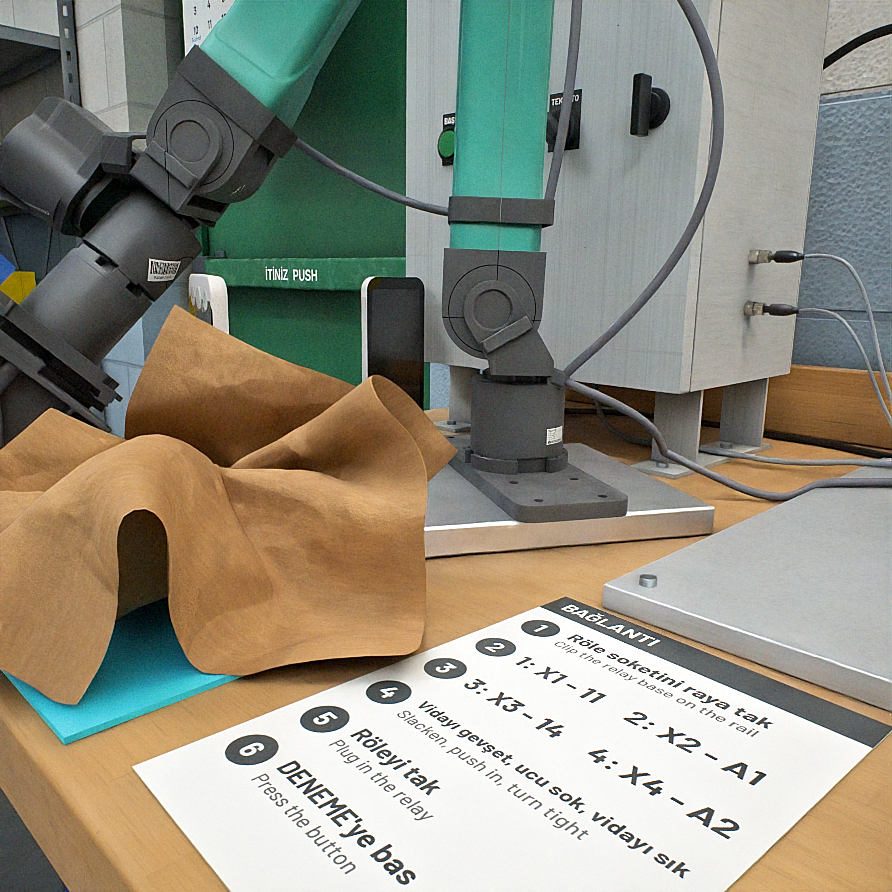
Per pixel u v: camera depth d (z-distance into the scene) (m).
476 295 0.473
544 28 0.457
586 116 0.596
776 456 0.694
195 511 0.308
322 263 1.484
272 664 0.300
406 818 0.225
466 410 0.805
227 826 0.221
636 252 0.582
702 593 0.360
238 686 0.297
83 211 0.491
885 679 0.285
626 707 0.285
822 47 0.646
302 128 1.577
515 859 0.210
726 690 0.297
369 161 1.447
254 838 0.216
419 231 0.742
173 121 0.457
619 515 0.450
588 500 0.447
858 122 0.725
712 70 0.411
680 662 0.318
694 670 0.312
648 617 0.354
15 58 2.081
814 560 0.404
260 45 0.460
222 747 0.257
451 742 0.262
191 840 0.215
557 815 0.227
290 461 0.372
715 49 0.532
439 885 0.200
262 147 0.507
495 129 0.469
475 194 0.474
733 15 0.541
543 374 0.481
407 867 0.206
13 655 0.278
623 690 0.296
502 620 0.357
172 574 0.279
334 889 0.199
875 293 0.735
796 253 0.591
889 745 0.265
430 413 0.884
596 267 0.608
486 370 0.518
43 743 0.259
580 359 0.489
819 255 0.580
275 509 0.356
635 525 0.461
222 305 0.454
